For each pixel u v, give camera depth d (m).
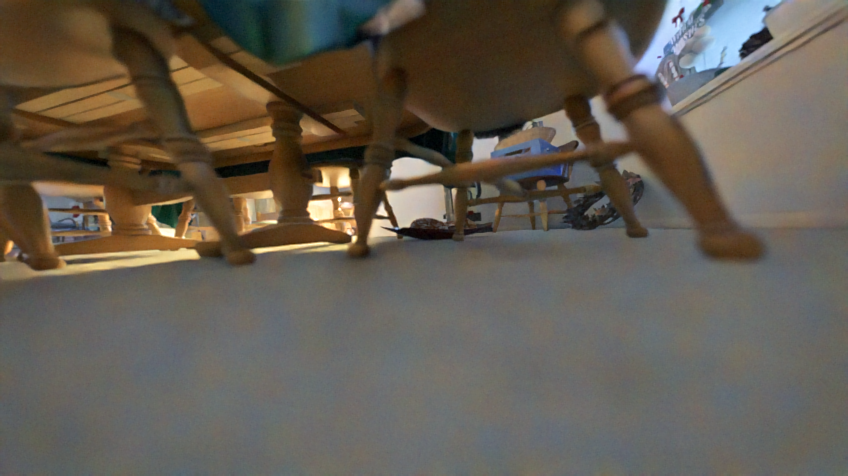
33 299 0.198
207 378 0.071
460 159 0.706
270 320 0.118
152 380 0.071
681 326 0.089
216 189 0.365
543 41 0.371
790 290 0.124
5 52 0.341
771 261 0.201
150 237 1.112
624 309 0.109
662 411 0.050
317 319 0.116
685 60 1.007
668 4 0.333
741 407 0.050
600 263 0.233
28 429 0.054
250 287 0.203
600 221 1.170
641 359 0.069
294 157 0.818
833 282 0.134
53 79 0.400
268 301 0.154
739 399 0.052
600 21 0.279
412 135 1.209
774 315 0.095
